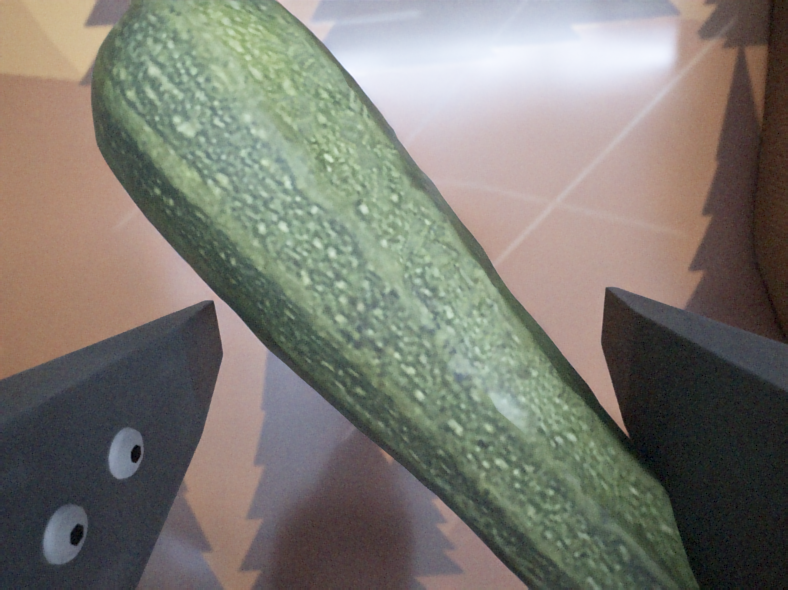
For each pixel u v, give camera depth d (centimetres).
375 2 24.7
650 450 8.9
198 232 8.9
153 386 8.5
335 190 8.4
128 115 8.7
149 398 8.4
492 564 28.4
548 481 8.2
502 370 8.4
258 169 8.4
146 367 8.3
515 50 24.9
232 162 8.4
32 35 24.8
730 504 7.1
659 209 25.9
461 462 8.3
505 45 24.9
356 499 27.9
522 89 25.2
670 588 7.9
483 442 8.3
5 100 25.2
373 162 8.8
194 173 8.6
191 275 26.3
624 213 25.9
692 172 25.7
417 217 8.7
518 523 8.3
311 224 8.3
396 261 8.3
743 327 26.7
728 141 25.5
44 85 25.1
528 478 8.2
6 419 6.2
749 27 24.8
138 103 8.7
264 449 27.5
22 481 6.3
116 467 7.7
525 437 8.2
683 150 25.6
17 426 6.2
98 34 24.8
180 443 9.3
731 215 26.0
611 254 26.2
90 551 7.4
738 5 24.7
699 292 26.5
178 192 8.7
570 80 25.1
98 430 7.4
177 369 9.1
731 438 7.0
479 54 25.0
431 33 24.8
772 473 6.3
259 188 8.4
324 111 8.7
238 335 26.7
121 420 7.9
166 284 26.4
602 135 25.5
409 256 8.4
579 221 26.0
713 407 7.2
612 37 24.9
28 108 25.3
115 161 9.4
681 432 8.0
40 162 25.6
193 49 8.5
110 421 7.6
